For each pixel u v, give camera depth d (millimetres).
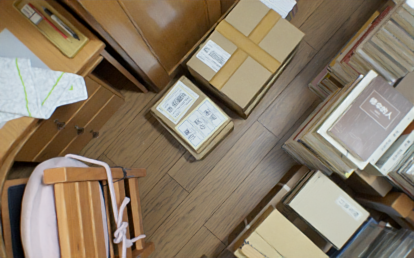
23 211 1003
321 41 1864
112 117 1877
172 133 1690
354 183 1657
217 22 1627
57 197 967
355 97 1105
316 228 1343
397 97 1068
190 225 1823
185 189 1837
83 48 1122
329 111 1214
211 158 1843
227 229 1814
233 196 1825
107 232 1384
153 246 1792
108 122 1876
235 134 1847
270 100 1852
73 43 1121
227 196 1826
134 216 1665
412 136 1323
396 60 1085
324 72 1763
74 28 1122
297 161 1787
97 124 1756
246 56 1514
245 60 1514
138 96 1880
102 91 1539
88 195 1130
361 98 1072
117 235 1294
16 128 1112
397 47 1004
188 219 1825
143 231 1829
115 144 1866
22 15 1139
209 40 1525
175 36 1458
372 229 1400
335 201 1347
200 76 1549
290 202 1354
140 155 1857
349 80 1428
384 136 1061
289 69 1860
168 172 1846
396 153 1321
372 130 1064
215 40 1525
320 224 1343
